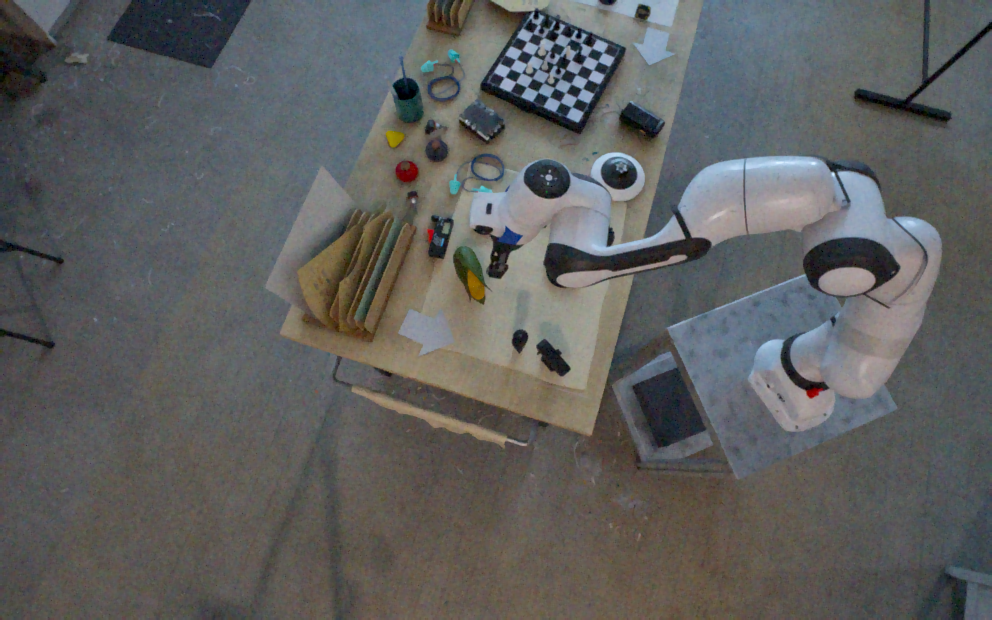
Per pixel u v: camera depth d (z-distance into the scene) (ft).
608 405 7.070
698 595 6.439
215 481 6.689
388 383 7.090
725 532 6.650
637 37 5.145
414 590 6.391
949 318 7.515
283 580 6.387
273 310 7.337
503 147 4.763
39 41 8.544
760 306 4.380
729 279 7.609
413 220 4.544
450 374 4.181
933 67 8.769
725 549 6.593
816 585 6.494
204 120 8.170
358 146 8.089
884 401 4.178
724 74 8.616
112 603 6.266
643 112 4.739
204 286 7.413
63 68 8.399
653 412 6.241
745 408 4.141
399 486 6.726
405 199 4.598
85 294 7.343
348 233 4.099
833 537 6.656
